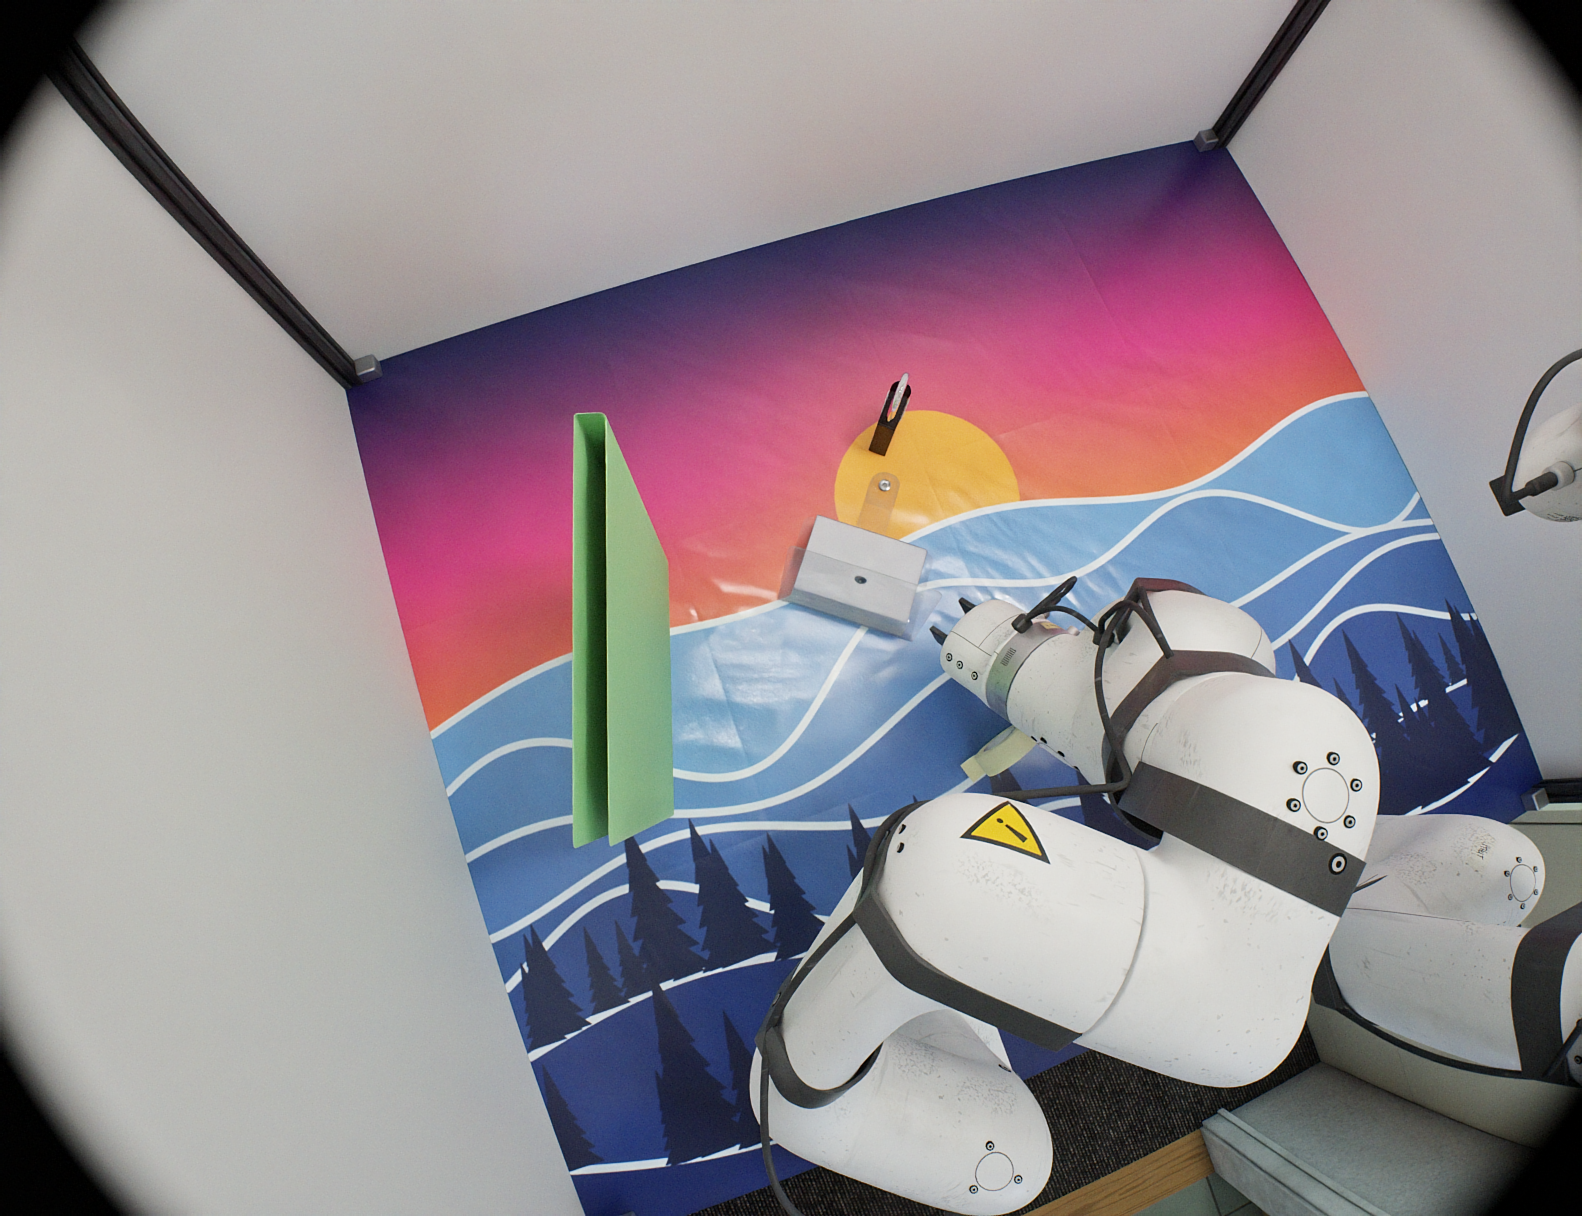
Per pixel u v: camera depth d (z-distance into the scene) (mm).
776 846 685
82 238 378
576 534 427
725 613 727
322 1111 355
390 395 756
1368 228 744
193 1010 300
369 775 548
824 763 703
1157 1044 272
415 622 709
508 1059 595
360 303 677
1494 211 608
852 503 758
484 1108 523
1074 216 846
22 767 255
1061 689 514
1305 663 749
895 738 711
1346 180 746
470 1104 506
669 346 783
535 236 685
